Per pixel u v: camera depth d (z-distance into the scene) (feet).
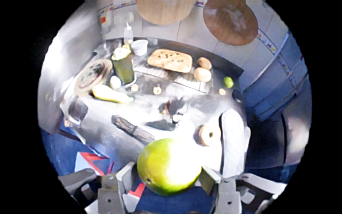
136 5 0.833
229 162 0.811
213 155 0.920
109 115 0.951
